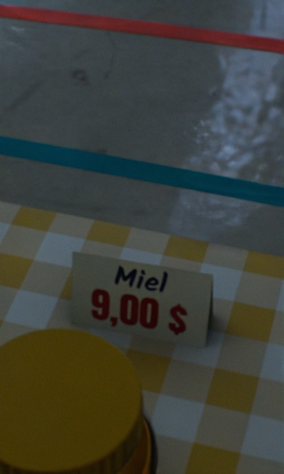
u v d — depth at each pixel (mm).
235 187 1704
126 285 505
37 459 327
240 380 498
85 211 1662
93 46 2020
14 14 2111
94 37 2045
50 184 1711
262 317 528
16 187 1706
